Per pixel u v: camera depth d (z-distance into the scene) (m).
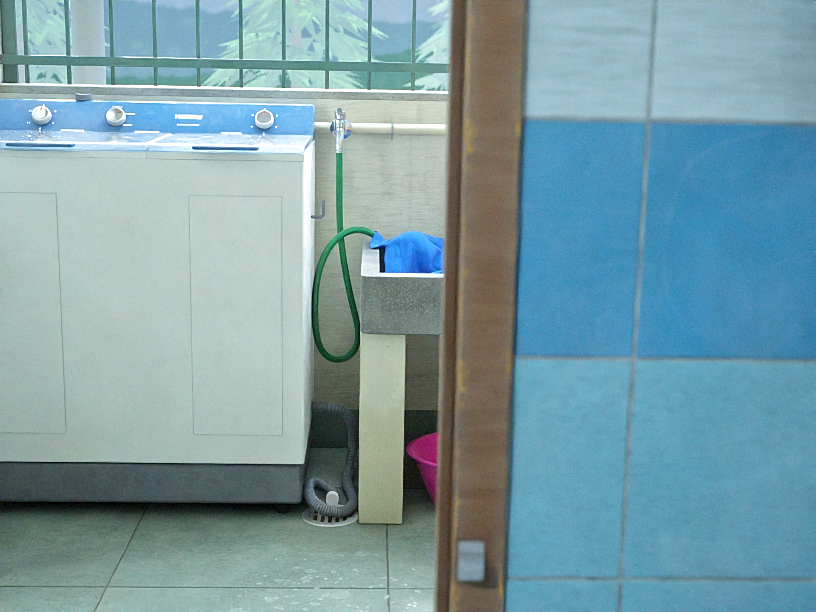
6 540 2.572
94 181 2.549
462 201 0.976
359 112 3.029
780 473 1.029
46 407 2.648
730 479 1.029
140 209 2.564
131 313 2.611
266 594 2.341
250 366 2.642
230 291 2.606
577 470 1.023
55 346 2.620
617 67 0.953
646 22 0.946
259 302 2.613
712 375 1.009
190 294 2.606
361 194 3.073
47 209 2.557
